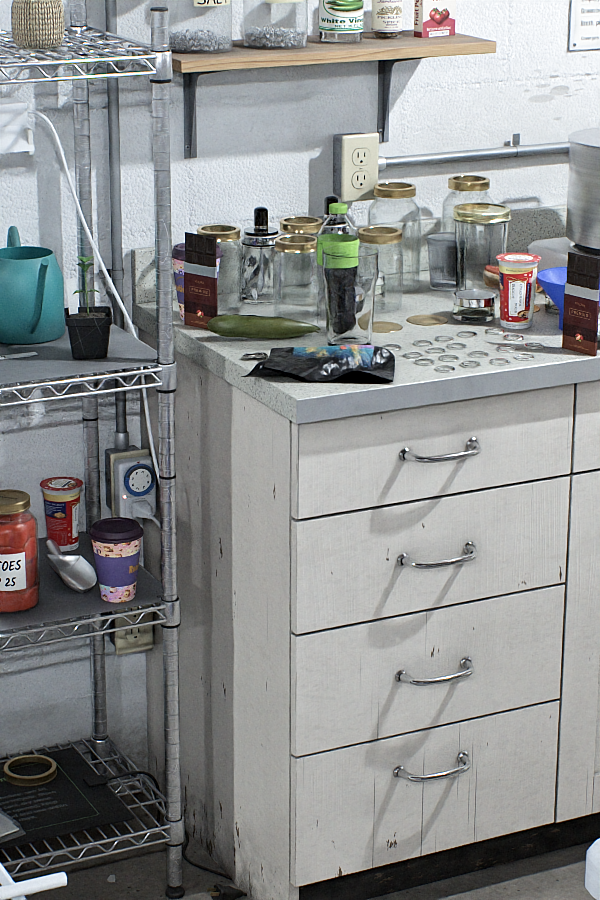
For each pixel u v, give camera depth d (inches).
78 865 136.60
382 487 120.37
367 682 123.87
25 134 121.25
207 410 127.68
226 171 136.11
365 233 131.90
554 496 126.19
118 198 132.30
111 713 143.95
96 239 133.39
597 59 146.57
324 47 130.00
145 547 140.71
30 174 130.15
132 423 138.29
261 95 135.72
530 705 130.33
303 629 120.72
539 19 143.52
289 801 124.72
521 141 145.71
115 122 130.73
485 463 123.18
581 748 132.96
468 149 143.96
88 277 131.70
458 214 134.61
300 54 127.34
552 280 130.40
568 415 124.92
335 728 123.78
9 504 122.13
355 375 119.29
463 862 135.34
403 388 117.86
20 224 130.80
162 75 116.07
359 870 127.67
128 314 135.90
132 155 132.86
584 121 147.58
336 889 131.26
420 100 141.13
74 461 137.16
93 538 124.53
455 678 124.49
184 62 124.06
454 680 124.54
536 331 128.90
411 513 121.81
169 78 116.33
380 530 121.17
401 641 124.13
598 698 132.82
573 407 125.25
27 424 134.88
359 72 138.42
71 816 131.18
